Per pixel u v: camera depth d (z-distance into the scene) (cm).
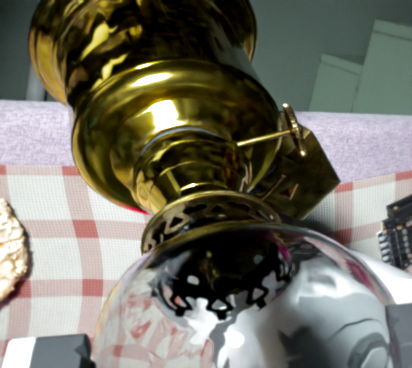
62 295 48.8
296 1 152.7
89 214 47.9
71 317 49.4
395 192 55.7
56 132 45.9
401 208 55.1
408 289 42.0
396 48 143.7
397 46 143.5
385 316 21.4
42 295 48.3
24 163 45.7
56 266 48.1
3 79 137.1
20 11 134.9
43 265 47.8
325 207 53.9
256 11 150.3
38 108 46.0
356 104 150.6
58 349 20.8
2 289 46.2
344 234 55.2
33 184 46.2
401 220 55.5
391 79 144.4
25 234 46.8
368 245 56.2
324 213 54.1
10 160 45.4
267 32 152.4
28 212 46.5
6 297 47.5
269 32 152.5
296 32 154.6
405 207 55.2
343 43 159.0
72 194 47.2
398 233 56.1
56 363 20.3
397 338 19.9
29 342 21.1
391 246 56.4
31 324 48.6
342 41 158.8
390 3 160.3
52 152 46.1
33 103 46.6
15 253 45.8
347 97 152.4
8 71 137.0
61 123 46.0
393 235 56.0
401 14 161.9
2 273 45.9
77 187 47.2
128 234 49.2
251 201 26.2
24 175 45.8
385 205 55.7
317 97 158.4
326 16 155.9
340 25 157.6
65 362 20.3
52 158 46.2
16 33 135.7
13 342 21.1
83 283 49.1
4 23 134.5
